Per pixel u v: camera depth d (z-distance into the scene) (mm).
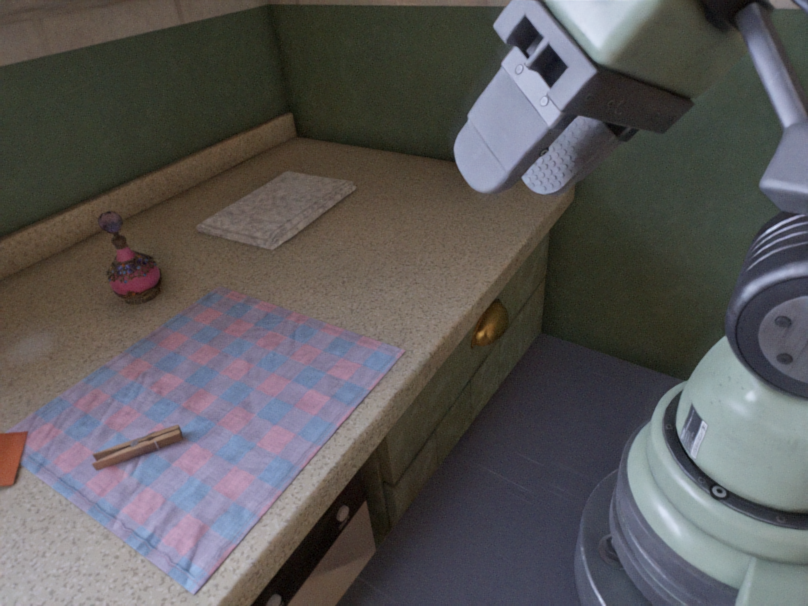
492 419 565
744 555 293
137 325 637
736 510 284
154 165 912
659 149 792
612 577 382
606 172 852
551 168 290
